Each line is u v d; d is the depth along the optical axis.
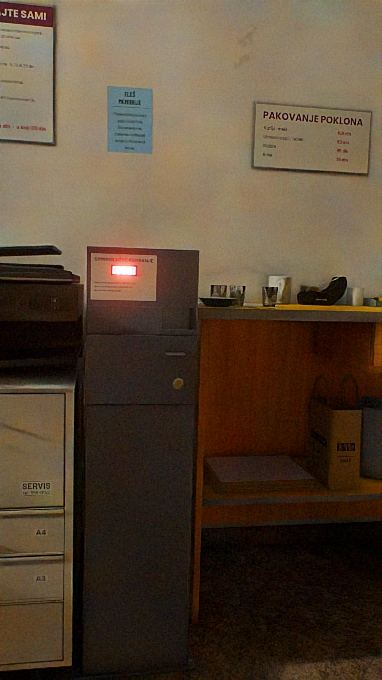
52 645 1.284
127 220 1.904
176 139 1.902
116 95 1.857
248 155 1.945
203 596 1.733
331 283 1.995
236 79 1.913
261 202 1.969
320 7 1.933
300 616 1.643
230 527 2.069
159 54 1.866
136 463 1.336
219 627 1.579
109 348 1.295
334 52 1.956
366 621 1.628
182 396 1.333
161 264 1.298
